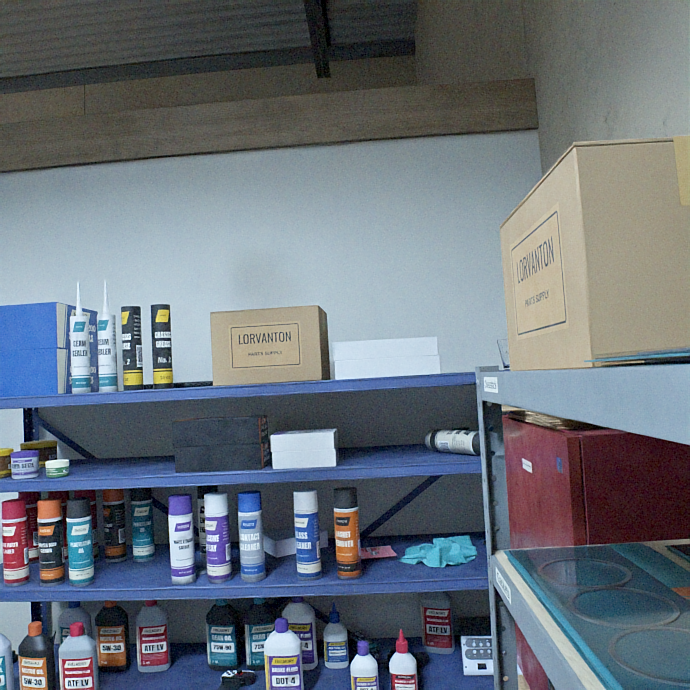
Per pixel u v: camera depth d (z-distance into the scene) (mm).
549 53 1847
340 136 2050
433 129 2032
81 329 1632
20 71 6023
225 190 2083
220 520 1583
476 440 1577
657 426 330
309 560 1555
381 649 1853
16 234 2121
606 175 518
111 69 5945
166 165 2102
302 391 1560
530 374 595
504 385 716
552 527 1052
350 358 1579
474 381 1536
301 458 1573
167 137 2087
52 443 1876
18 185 2131
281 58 5844
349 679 1674
